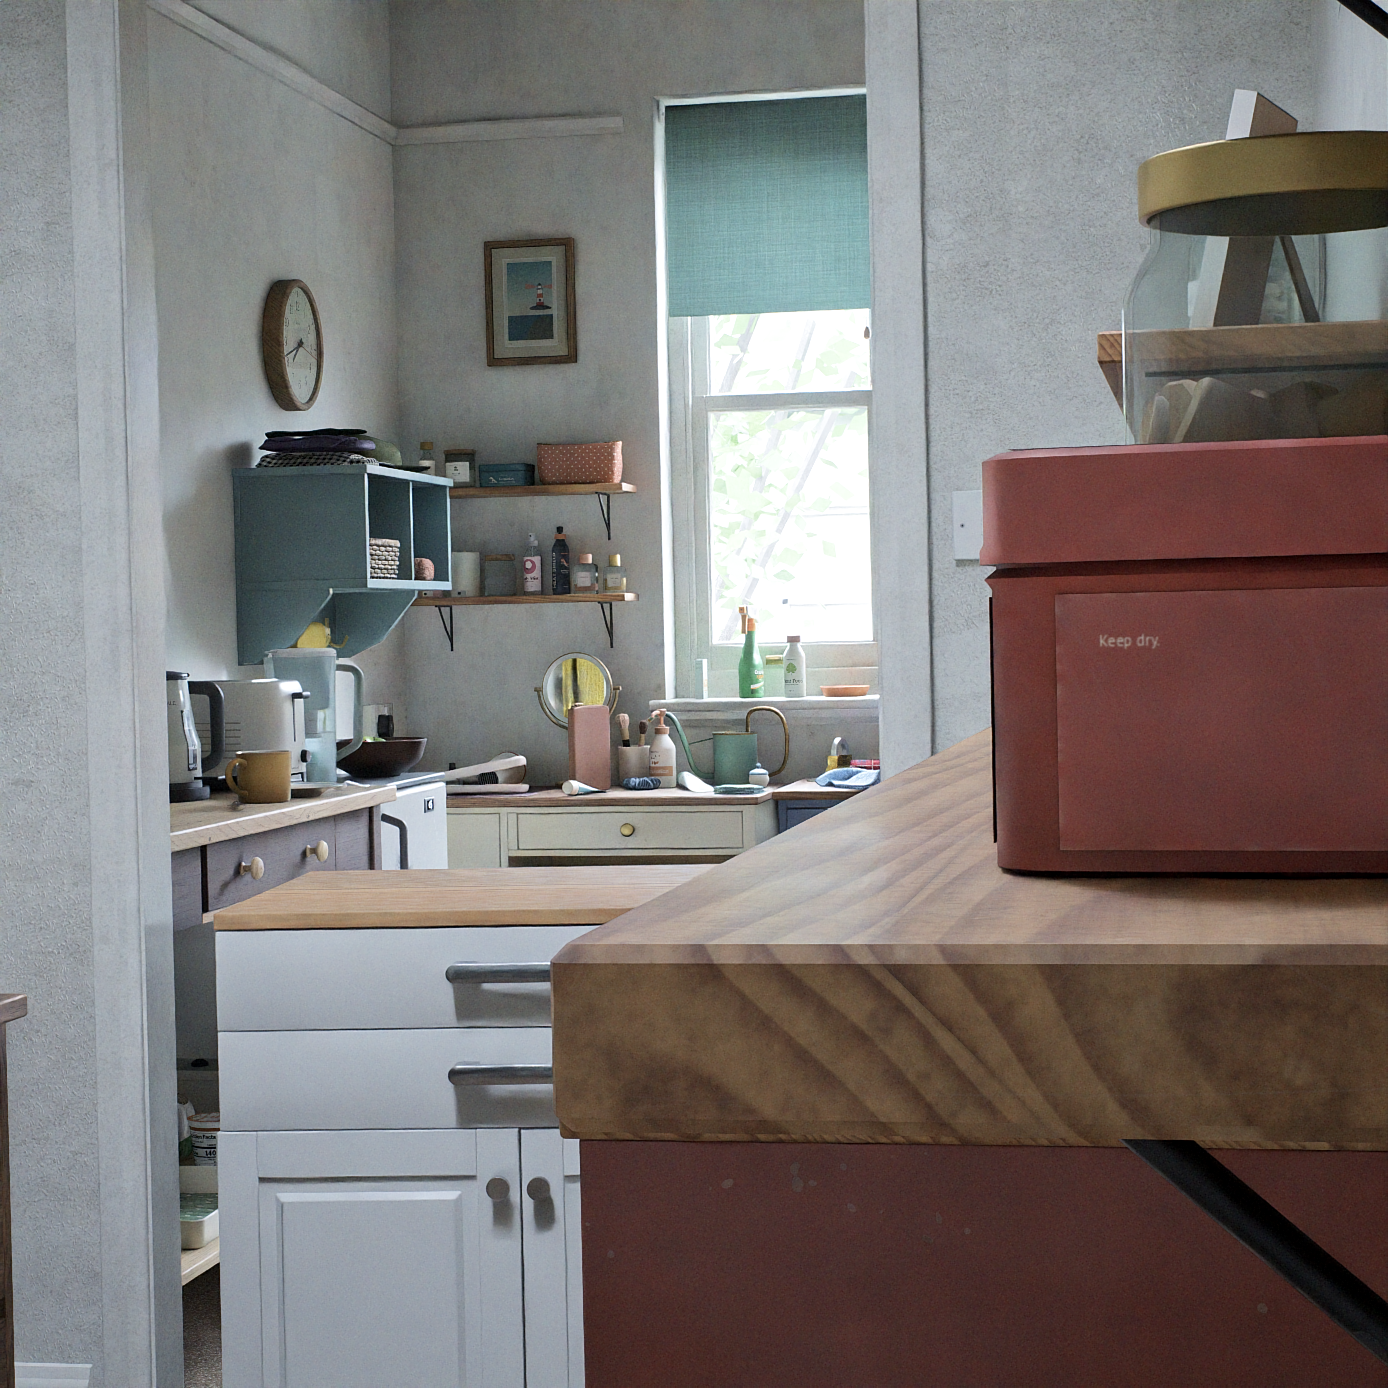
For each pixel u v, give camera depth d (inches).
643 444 261.20
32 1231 144.91
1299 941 12.16
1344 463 14.78
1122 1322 48.48
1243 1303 48.08
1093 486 15.15
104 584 142.41
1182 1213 48.23
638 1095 12.55
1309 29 131.08
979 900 14.20
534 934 135.07
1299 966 11.99
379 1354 136.01
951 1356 49.06
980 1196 48.88
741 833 242.29
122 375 142.27
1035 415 133.99
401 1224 135.78
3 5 143.20
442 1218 135.65
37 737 144.05
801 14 257.22
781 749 259.61
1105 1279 48.51
